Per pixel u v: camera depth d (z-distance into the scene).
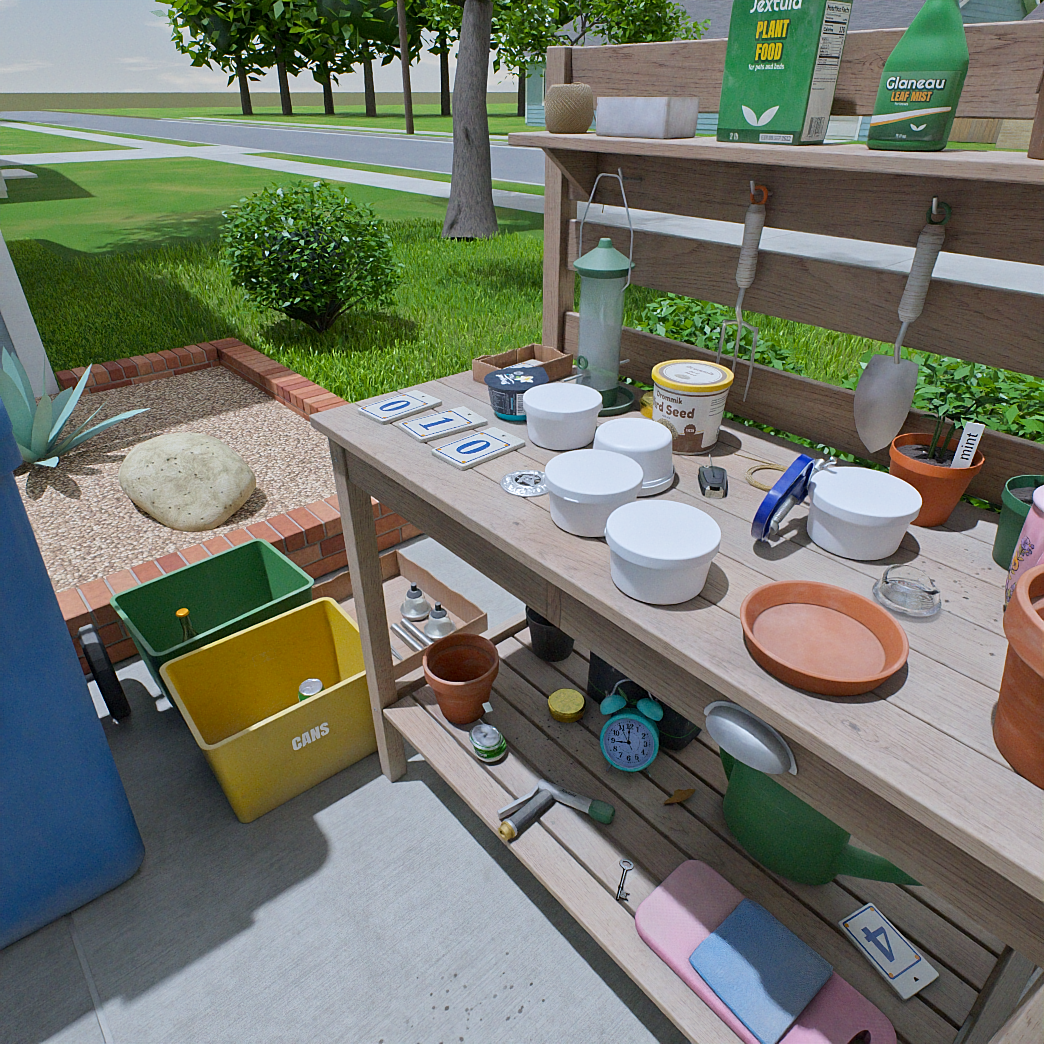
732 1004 0.977
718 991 0.992
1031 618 0.497
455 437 1.094
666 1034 1.192
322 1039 1.186
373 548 1.304
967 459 0.809
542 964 1.288
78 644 1.872
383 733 1.538
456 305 5.251
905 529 0.791
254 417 3.195
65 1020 1.211
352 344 4.277
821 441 1.063
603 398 1.174
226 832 1.518
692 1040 0.982
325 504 2.330
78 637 1.701
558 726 1.457
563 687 1.553
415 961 1.292
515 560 0.893
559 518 0.852
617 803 1.300
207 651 1.608
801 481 0.810
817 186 0.938
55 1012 1.221
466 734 1.439
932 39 0.719
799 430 1.084
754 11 0.834
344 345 4.318
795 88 0.830
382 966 1.285
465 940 1.324
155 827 1.529
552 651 1.597
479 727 1.384
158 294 5.423
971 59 0.770
